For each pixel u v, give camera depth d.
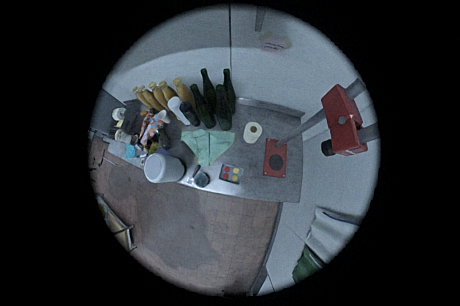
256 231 1.155
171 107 0.400
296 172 0.510
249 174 0.512
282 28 0.158
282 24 0.143
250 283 0.824
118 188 1.253
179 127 0.587
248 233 1.150
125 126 0.525
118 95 0.528
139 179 1.334
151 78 0.427
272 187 0.492
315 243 0.414
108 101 0.476
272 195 0.481
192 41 0.244
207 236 1.133
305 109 0.528
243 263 0.989
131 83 0.428
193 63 0.359
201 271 0.915
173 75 0.429
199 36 0.225
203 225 1.181
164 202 1.253
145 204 1.221
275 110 0.608
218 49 0.287
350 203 0.307
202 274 0.891
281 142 0.459
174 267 0.892
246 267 0.961
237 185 0.498
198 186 0.467
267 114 0.607
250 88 0.492
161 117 0.548
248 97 0.569
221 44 0.264
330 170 0.558
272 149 0.532
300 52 0.221
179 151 0.546
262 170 0.516
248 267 0.960
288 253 0.647
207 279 0.853
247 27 0.184
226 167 0.511
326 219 0.433
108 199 1.147
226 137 0.564
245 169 0.519
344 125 0.114
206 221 1.200
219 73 0.419
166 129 0.586
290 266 0.505
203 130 0.556
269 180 0.502
